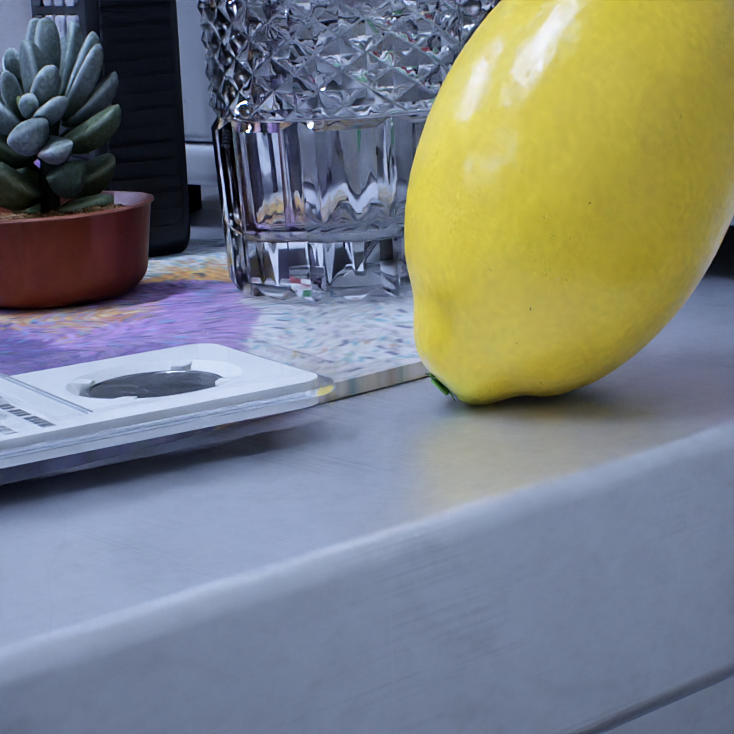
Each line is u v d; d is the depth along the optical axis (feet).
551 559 1.130
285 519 1.092
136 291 1.793
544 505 1.125
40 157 1.706
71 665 0.933
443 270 1.267
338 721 1.039
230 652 0.991
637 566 1.176
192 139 2.232
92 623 0.949
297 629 1.017
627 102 1.226
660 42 1.237
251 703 1.001
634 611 1.178
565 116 1.227
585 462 1.162
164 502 1.143
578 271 1.235
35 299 1.712
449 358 1.289
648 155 1.228
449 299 1.270
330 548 1.039
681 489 1.196
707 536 1.215
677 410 1.268
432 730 1.081
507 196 1.235
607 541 1.158
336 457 1.215
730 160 1.264
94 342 1.570
